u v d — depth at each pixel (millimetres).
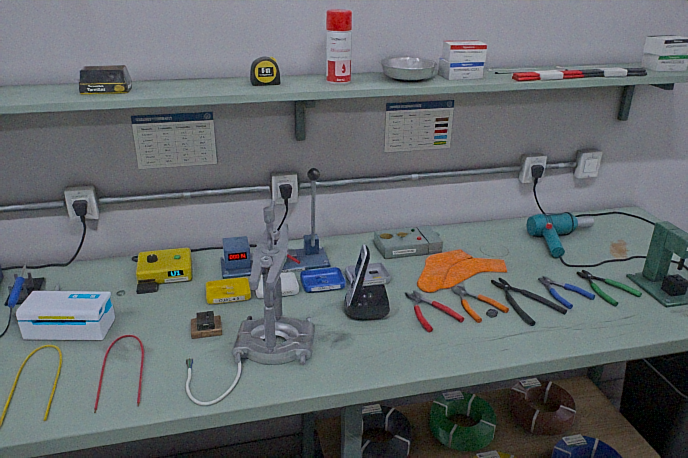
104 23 1461
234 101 1418
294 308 1501
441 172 1845
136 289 1549
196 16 1504
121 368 1286
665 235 1560
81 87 1389
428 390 1285
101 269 1658
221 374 1273
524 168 1897
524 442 2062
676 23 1838
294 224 1821
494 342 1388
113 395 1211
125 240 1713
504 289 1580
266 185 1728
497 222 1968
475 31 1695
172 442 2070
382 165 1806
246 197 1745
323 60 1628
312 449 2148
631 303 1544
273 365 1302
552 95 1842
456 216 1949
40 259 1677
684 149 2055
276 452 2196
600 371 2338
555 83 1602
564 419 2077
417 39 1665
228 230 1777
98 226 1676
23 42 1437
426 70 1536
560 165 1932
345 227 1868
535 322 1447
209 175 1690
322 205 1816
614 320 1475
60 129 1542
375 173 1812
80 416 1158
